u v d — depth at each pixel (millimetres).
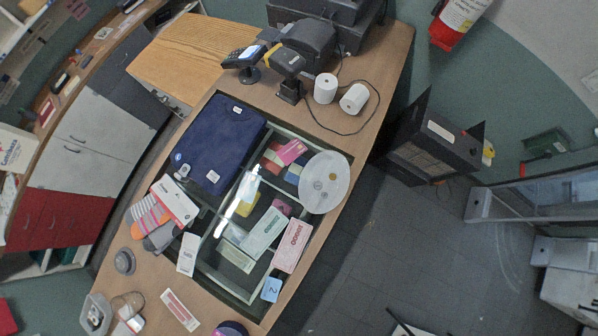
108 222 1384
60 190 832
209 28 907
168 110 1515
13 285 536
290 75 446
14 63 485
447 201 1331
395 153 1087
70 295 866
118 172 1280
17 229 576
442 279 1155
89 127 904
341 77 600
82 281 1059
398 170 1203
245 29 882
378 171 1430
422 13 612
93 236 1208
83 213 1060
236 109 564
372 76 599
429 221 1296
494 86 649
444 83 847
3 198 556
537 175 801
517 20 371
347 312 1147
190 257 460
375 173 1426
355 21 515
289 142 541
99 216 1223
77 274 1072
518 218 781
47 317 594
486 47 542
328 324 1128
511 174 976
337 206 487
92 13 767
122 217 1396
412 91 1046
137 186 1473
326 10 513
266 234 474
